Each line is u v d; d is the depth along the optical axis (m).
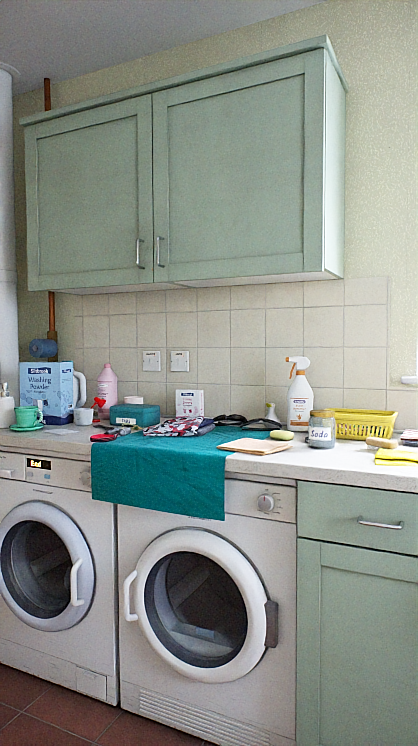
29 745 1.528
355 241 1.804
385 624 1.232
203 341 2.082
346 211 1.812
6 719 1.635
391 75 1.725
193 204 1.731
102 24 1.933
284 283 1.919
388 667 1.234
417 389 1.731
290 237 1.588
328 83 1.553
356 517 1.242
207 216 1.710
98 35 2.001
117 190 1.865
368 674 1.256
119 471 1.534
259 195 1.626
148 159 1.791
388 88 1.731
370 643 1.250
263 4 1.824
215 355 2.061
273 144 1.597
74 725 1.608
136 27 1.952
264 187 1.617
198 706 1.530
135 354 2.233
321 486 1.277
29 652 1.832
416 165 1.704
